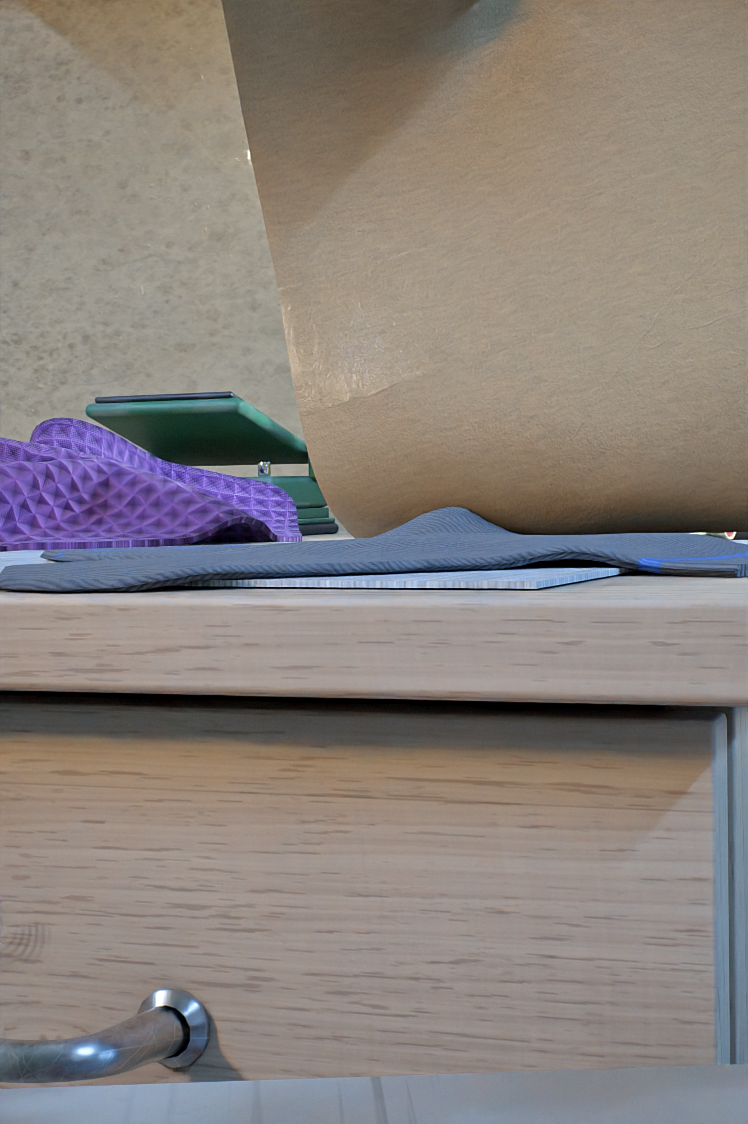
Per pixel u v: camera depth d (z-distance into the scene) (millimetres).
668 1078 277
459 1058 466
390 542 564
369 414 635
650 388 604
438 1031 467
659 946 448
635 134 628
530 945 459
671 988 448
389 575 498
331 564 497
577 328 617
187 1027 486
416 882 468
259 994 483
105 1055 463
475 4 646
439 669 442
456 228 644
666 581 487
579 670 431
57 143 1177
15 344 1193
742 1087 272
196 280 1150
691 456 601
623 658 428
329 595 453
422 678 444
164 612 465
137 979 494
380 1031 472
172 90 1150
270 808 480
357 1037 475
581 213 629
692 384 599
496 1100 268
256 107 642
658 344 606
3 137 1190
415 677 444
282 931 480
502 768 459
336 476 642
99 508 804
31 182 1185
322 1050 478
